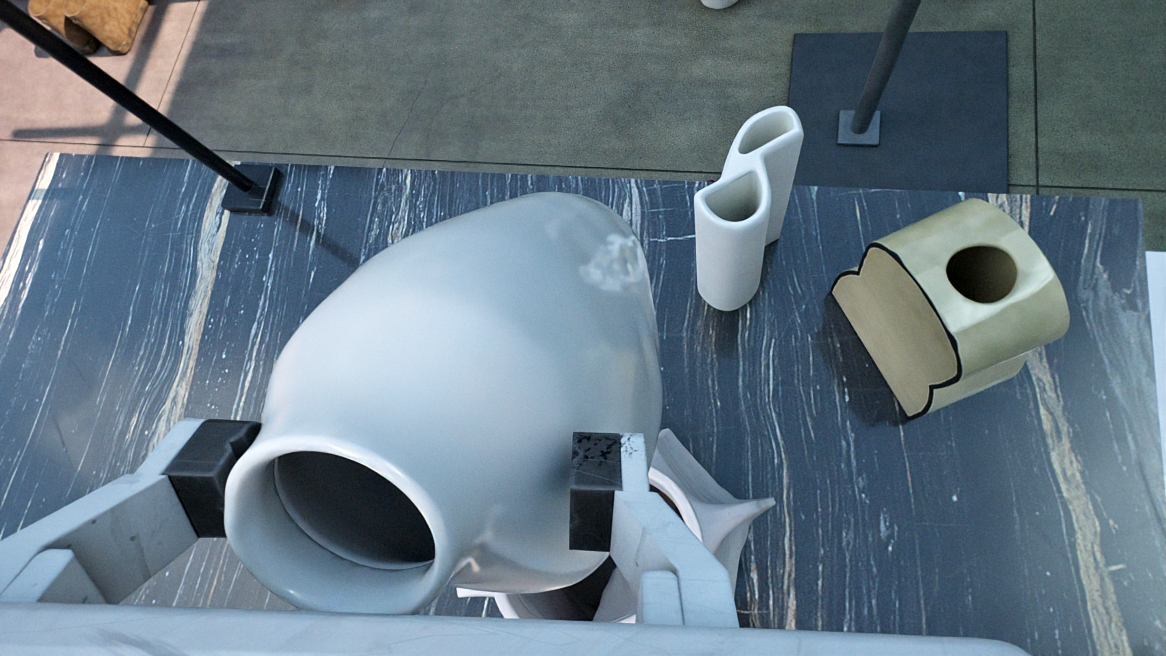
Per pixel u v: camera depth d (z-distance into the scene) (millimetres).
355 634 80
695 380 608
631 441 123
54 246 824
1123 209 576
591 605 558
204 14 2072
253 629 80
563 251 169
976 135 1429
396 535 160
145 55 2071
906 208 616
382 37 1890
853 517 547
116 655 77
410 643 79
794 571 544
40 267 819
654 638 80
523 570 144
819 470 563
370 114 1814
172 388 725
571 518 120
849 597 530
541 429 124
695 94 1619
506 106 1727
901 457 553
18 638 79
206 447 119
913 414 546
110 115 2023
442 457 106
